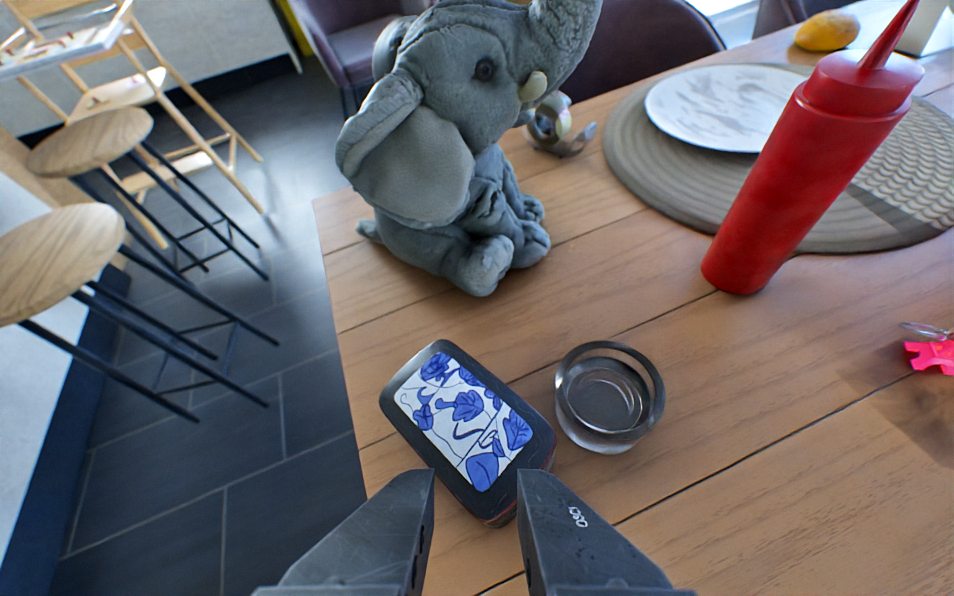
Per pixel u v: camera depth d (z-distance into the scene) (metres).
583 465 0.265
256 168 2.058
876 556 0.215
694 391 0.284
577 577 0.098
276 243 1.650
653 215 0.397
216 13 2.370
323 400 1.164
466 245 0.338
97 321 1.402
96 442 1.193
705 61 0.569
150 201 2.015
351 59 1.538
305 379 1.218
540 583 0.102
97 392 1.292
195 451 1.126
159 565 0.956
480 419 0.228
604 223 0.401
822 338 0.294
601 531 0.118
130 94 1.430
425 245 0.328
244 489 1.038
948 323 0.287
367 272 0.409
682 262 0.356
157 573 0.946
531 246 0.352
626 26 0.705
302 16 1.451
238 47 2.531
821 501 0.234
